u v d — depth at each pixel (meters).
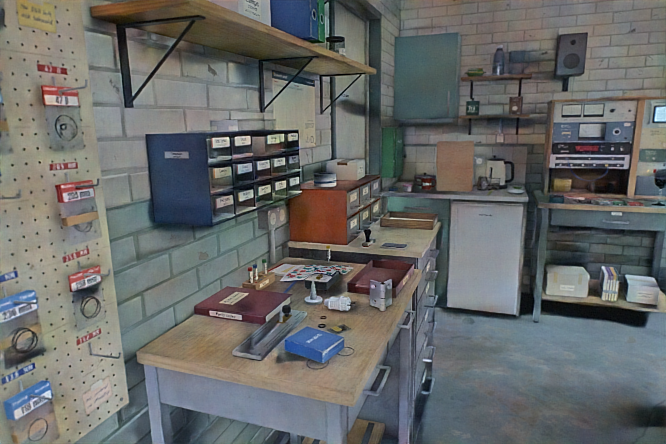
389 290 1.315
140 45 1.085
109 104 1.014
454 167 3.311
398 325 1.415
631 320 3.201
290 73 1.857
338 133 2.689
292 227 1.837
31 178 0.822
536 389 2.400
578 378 2.495
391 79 3.493
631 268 3.446
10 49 0.774
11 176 0.788
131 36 1.062
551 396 2.337
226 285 1.493
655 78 3.161
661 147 2.976
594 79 3.285
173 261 1.241
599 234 3.477
